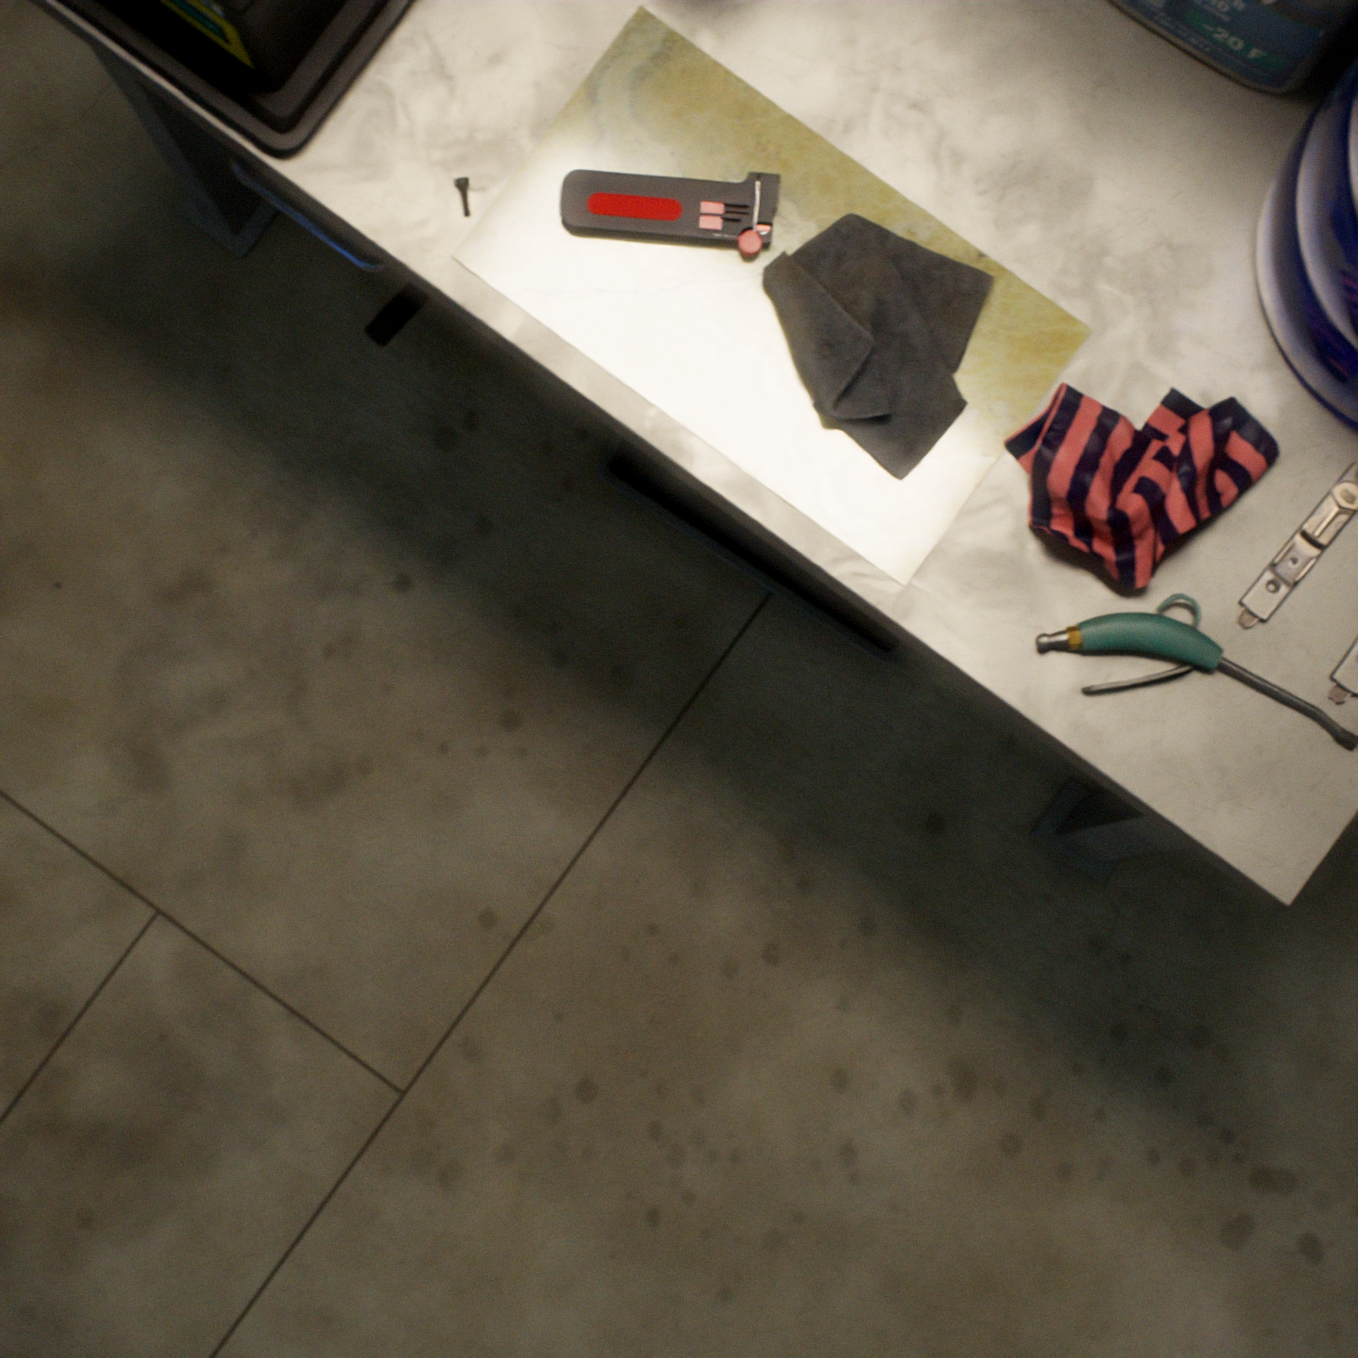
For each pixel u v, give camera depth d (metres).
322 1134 2.627
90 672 2.672
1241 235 1.856
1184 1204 2.618
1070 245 1.855
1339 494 1.826
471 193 1.860
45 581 2.681
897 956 2.642
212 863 2.653
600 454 2.692
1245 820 1.816
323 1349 2.607
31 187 2.721
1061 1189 2.620
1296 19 1.723
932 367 1.821
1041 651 1.828
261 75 1.843
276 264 2.712
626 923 2.646
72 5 1.874
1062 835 2.603
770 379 1.845
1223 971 2.640
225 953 2.644
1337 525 1.828
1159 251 1.855
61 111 2.728
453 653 2.673
